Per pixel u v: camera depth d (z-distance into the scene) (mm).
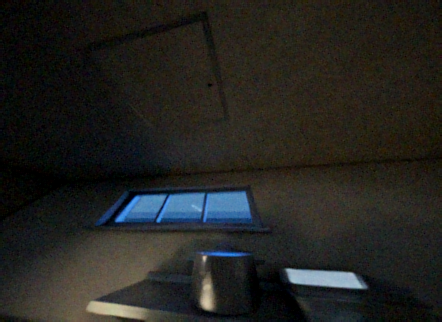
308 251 558
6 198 1142
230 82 510
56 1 340
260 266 538
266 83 511
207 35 390
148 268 596
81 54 438
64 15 362
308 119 661
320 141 809
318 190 843
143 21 369
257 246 607
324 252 546
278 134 762
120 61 455
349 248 545
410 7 336
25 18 369
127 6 345
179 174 1297
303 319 309
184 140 829
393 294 302
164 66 465
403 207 661
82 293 551
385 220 620
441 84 500
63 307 520
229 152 937
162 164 1120
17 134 814
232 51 424
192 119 676
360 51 417
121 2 339
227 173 1180
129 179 1366
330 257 528
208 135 783
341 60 439
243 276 389
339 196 778
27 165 1195
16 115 680
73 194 1275
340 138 781
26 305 545
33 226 962
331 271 475
